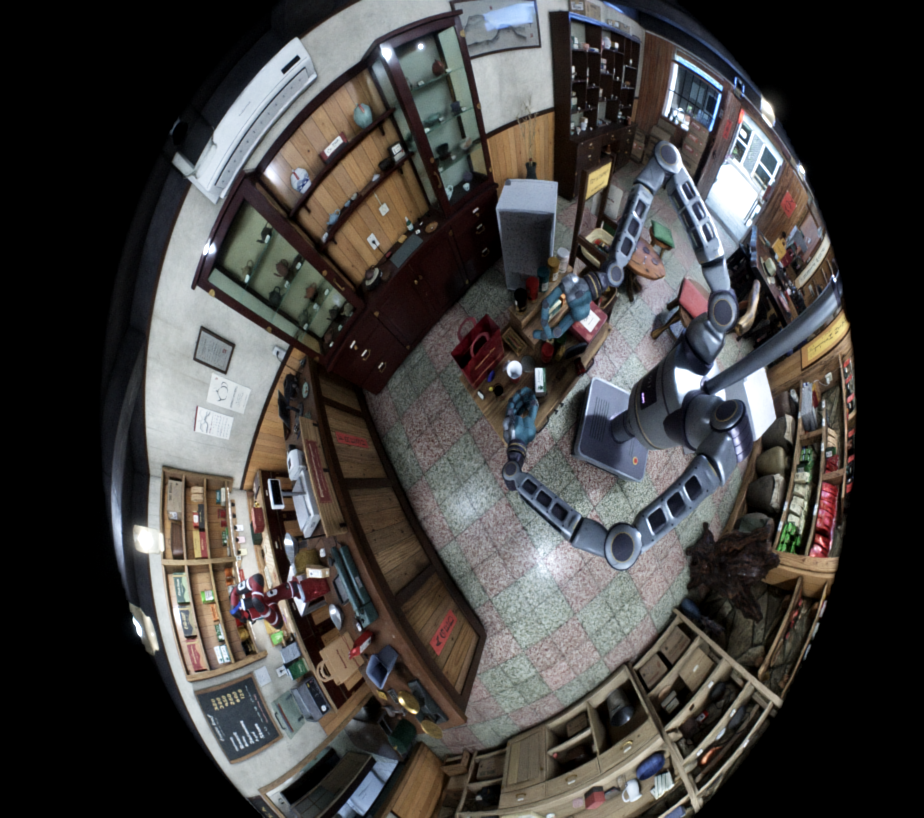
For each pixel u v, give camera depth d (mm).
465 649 1103
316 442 1129
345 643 797
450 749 1139
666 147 217
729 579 549
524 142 1417
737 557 531
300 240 729
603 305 1172
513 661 1331
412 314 1803
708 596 831
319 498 921
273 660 723
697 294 963
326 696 796
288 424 1194
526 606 1431
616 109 1136
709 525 1020
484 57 599
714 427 312
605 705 885
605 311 1167
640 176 327
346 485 1201
